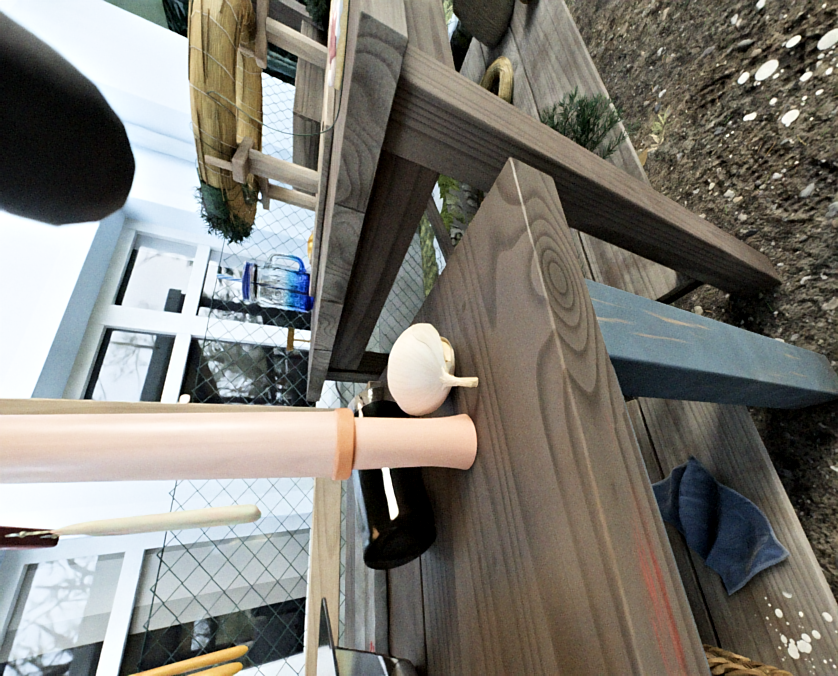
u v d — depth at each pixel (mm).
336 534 465
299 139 713
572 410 136
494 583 178
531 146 294
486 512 190
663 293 562
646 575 118
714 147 663
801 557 390
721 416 473
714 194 657
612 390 152
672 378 288
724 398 388
